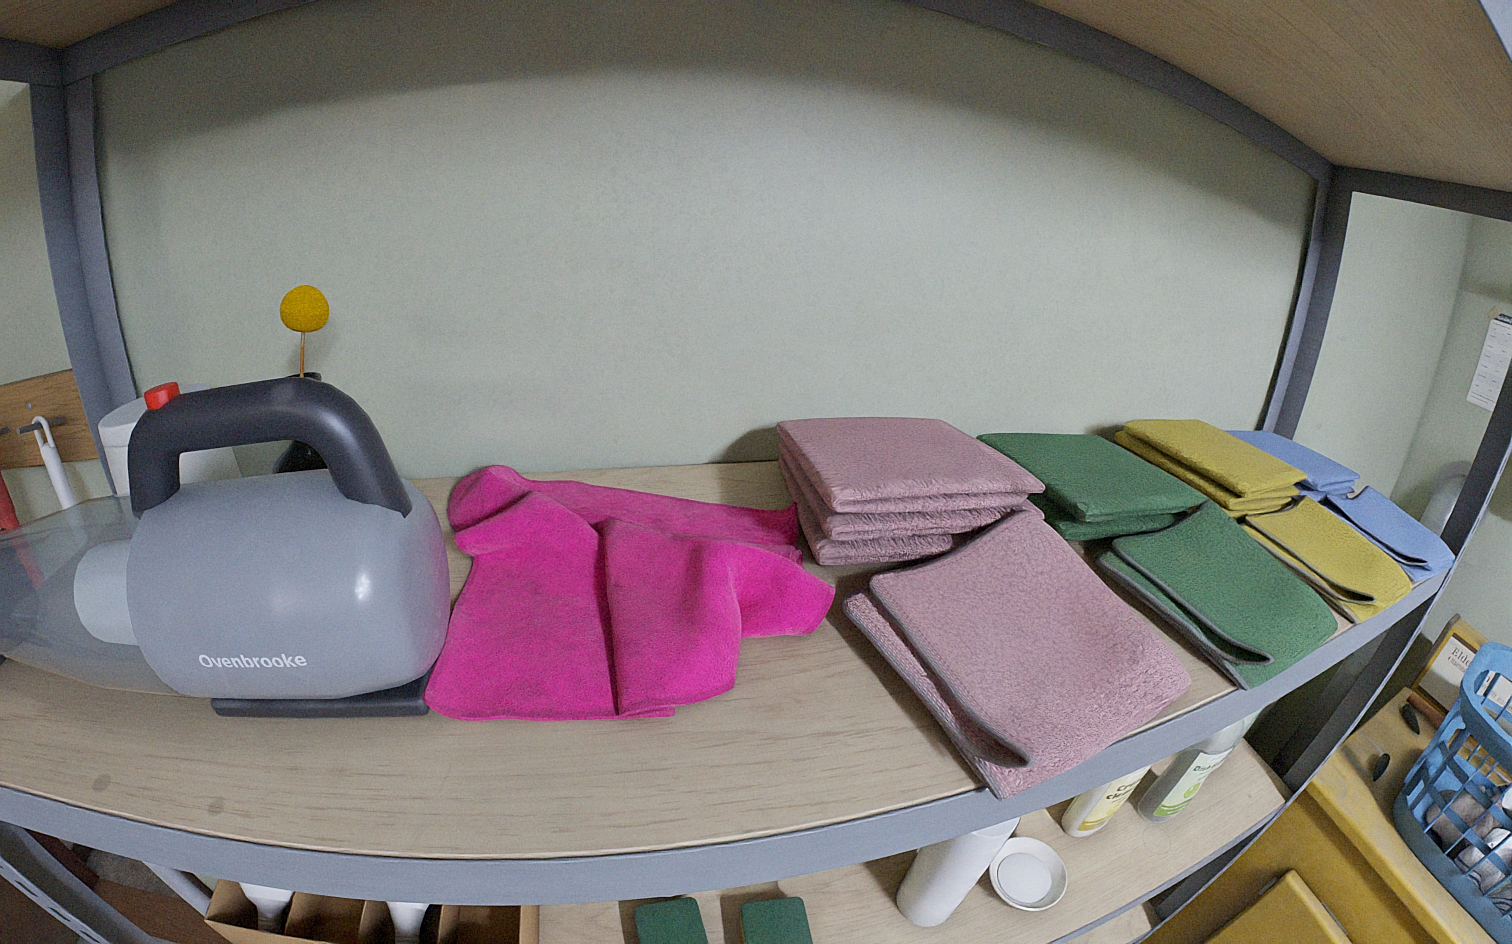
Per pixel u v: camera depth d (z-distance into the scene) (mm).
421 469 448
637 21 328
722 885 201
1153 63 373
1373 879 419
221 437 170
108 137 252
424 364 411
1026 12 344
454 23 302
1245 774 589
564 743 221
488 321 407
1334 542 352
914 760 219
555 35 322
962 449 387
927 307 469
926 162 411
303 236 344
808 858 202
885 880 532
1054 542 304
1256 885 629
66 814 131
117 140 257
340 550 182
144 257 308
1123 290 495
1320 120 342
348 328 384
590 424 461
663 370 453
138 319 327
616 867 181
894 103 385
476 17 304
